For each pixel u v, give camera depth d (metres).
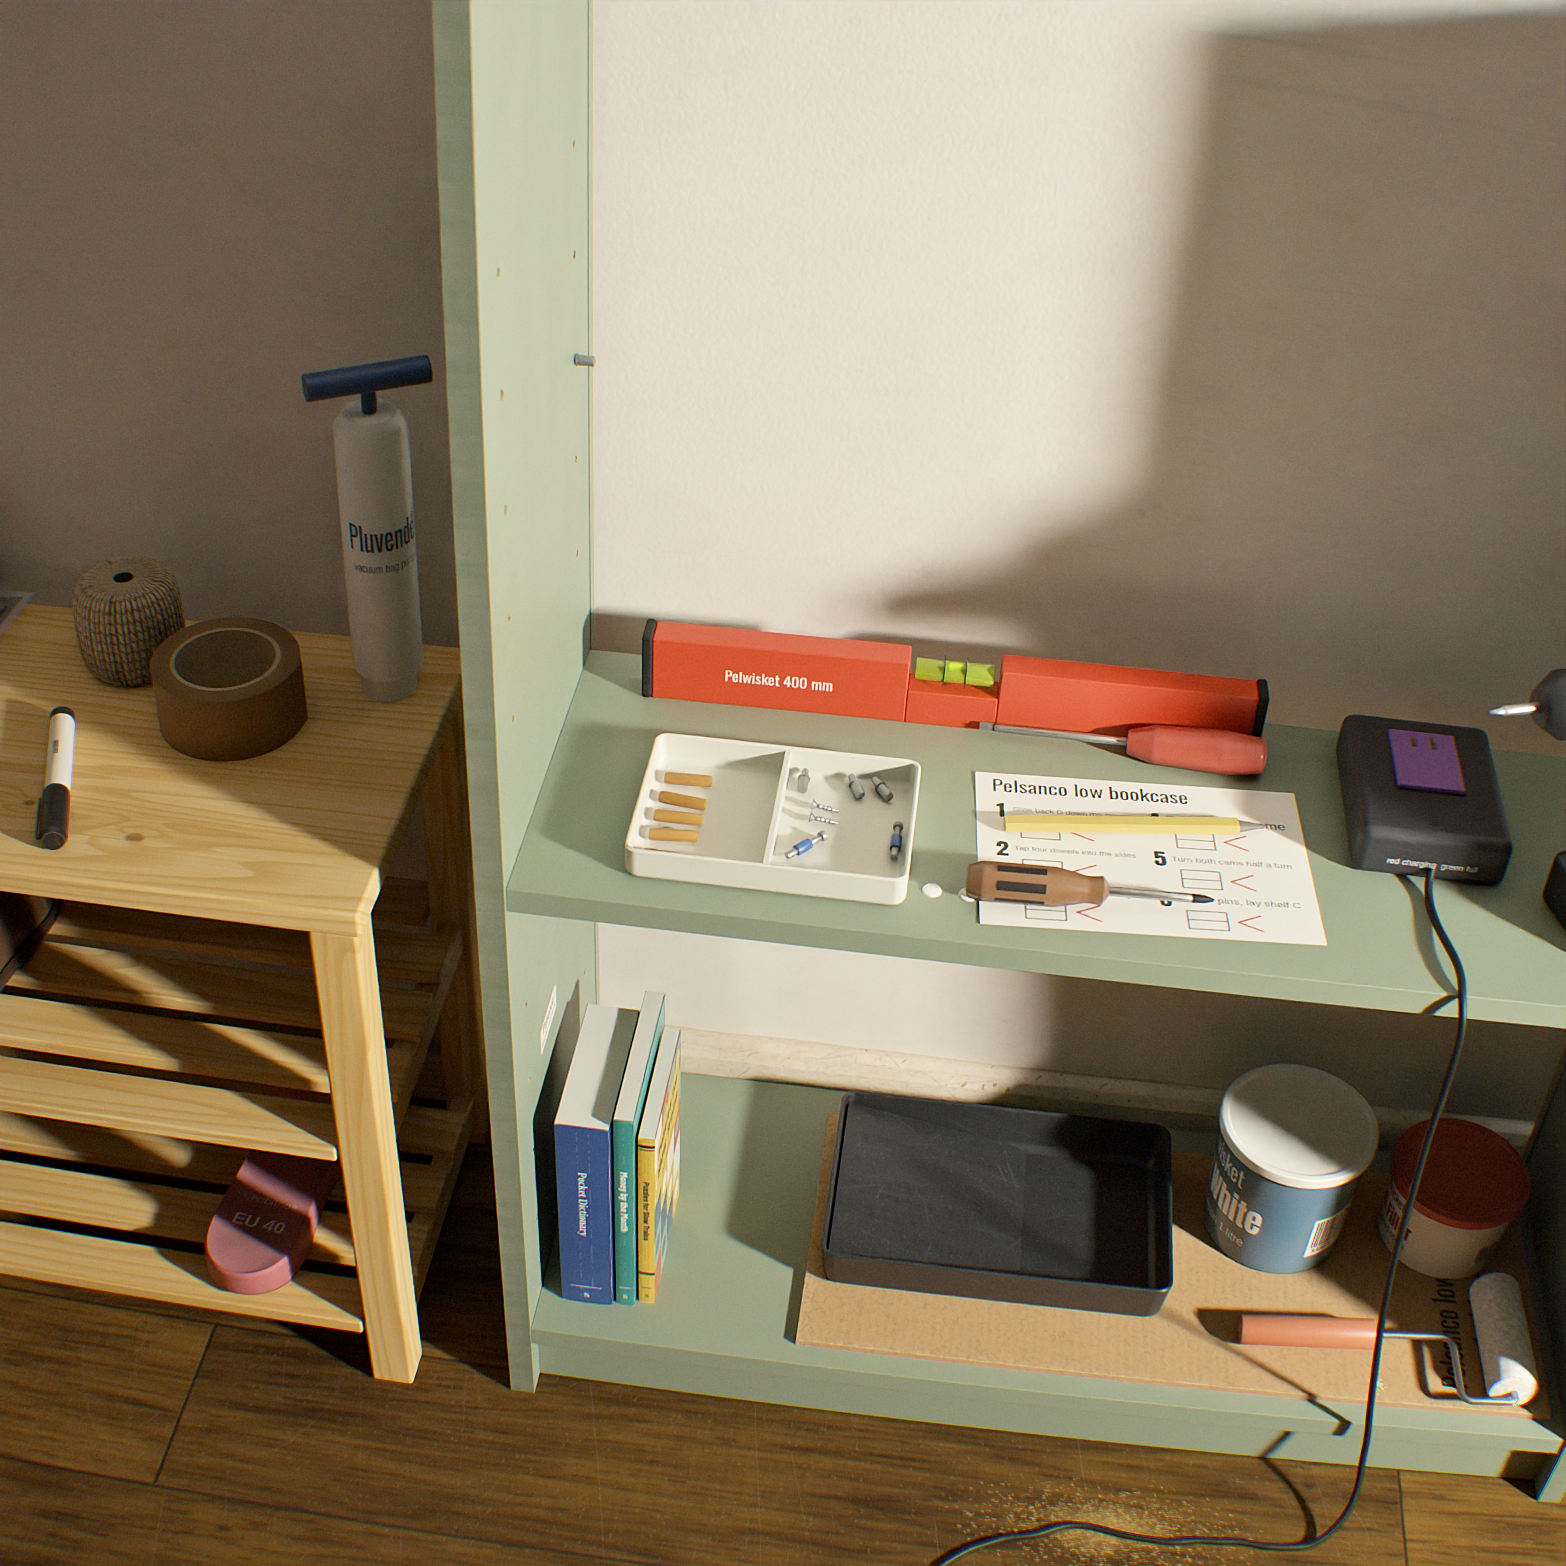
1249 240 1.260
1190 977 1.229
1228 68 1.196
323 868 1.284
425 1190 1.612
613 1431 1.525
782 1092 1.707
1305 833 1.330
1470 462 1.332
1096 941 1.238
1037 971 1.239
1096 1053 1.685
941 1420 1.544
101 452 1.446
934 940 1.234
